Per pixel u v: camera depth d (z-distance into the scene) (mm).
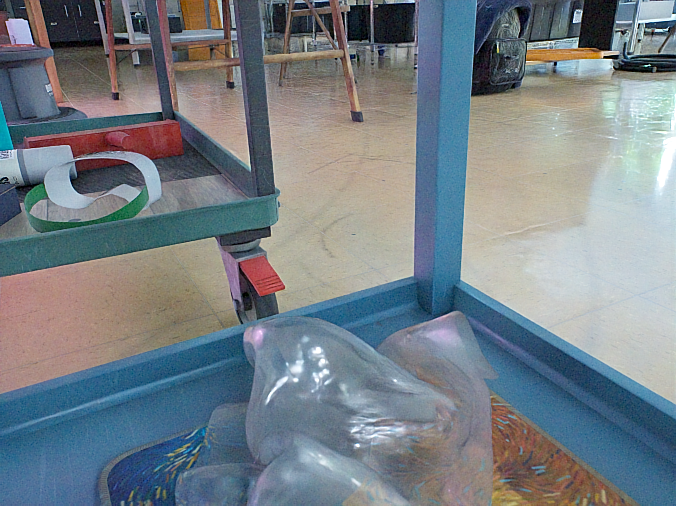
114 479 324
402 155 1816
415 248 485
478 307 461
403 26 4713
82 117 1655
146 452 343
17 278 1063
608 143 1846
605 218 1232
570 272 998
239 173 917
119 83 3976
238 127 2354
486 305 451
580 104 2523
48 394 372
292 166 1742
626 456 331
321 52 2253
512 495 303
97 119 1349
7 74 1506
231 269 794
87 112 2841
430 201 450
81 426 372
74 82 4111
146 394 399
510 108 2511
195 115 2662
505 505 297
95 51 7422
